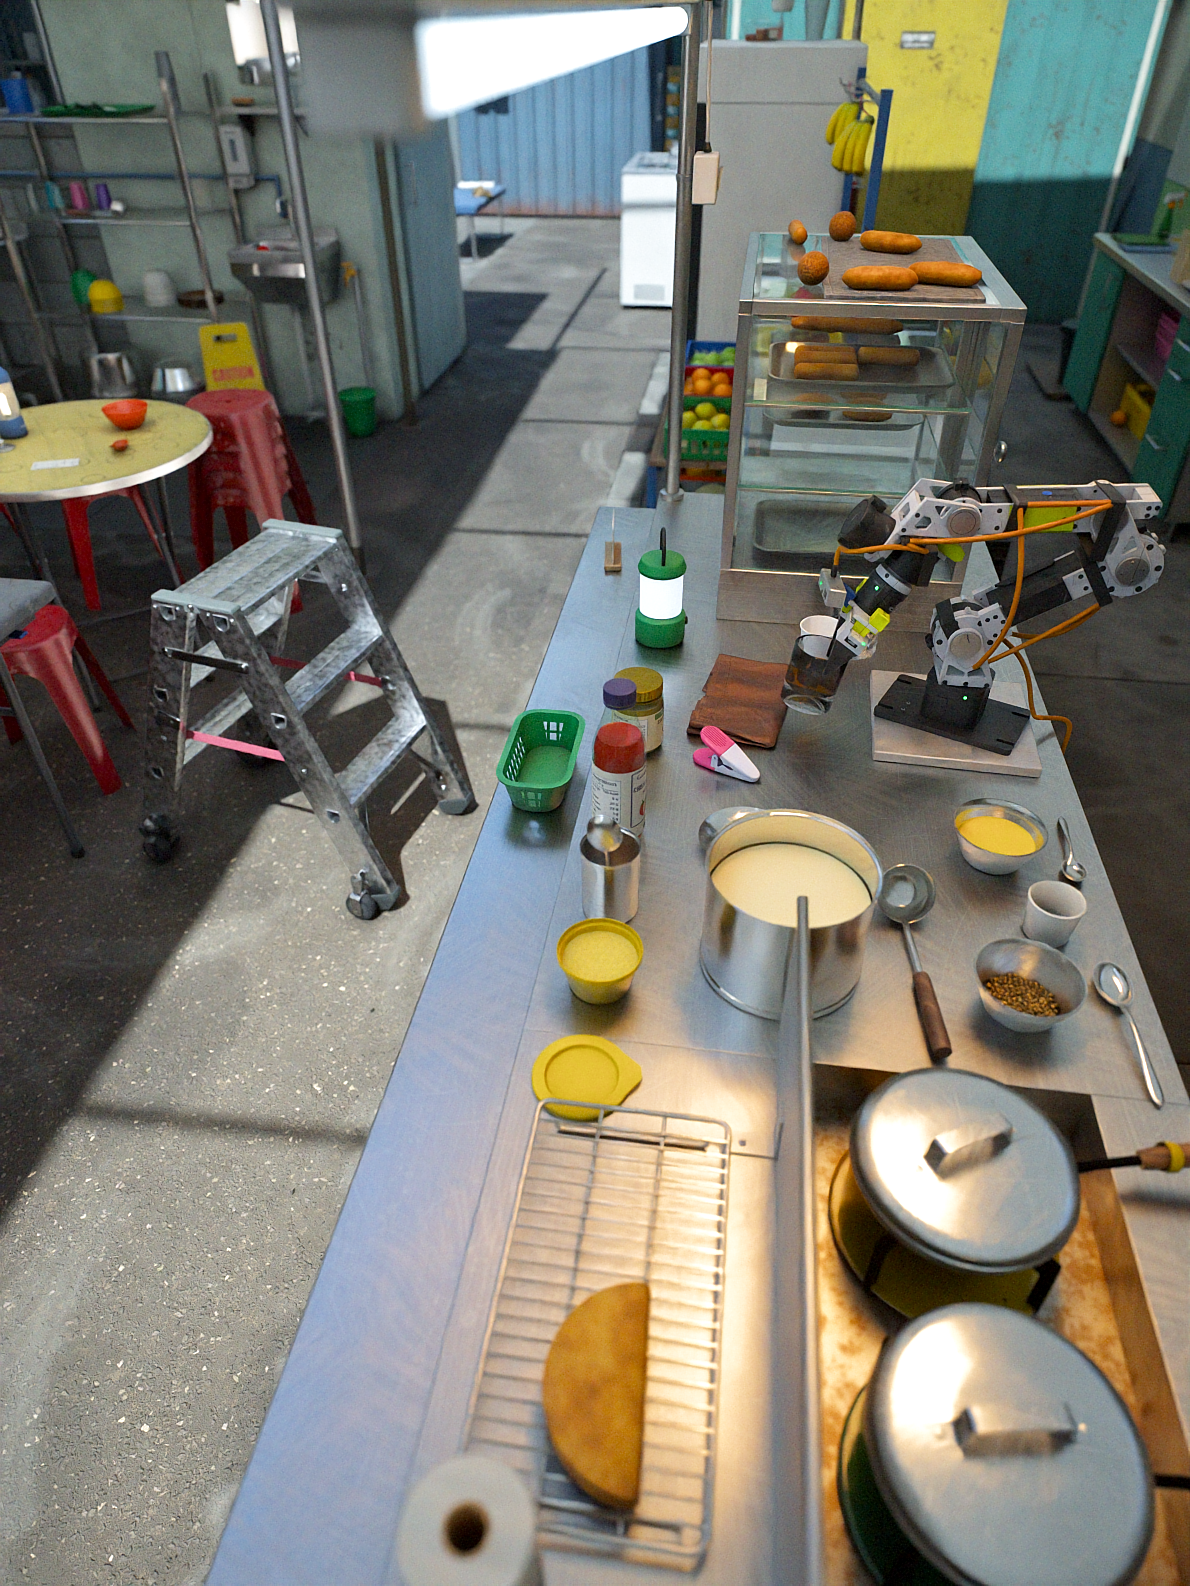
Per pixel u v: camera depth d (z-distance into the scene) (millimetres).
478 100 9837
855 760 1523
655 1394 832
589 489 4612
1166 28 6082
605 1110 1037
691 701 1653
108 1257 1800
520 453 4981
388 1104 1093
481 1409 824
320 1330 907
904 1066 1086
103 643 3525
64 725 3126
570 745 1596
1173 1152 945
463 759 2976
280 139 4661
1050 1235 891
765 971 1095
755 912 1127
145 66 4562
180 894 2531
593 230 9797
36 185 4933
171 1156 1957
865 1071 1088
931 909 1273
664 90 8772
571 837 1440
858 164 2911
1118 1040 1112
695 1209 959
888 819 1413
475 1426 814
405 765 2954
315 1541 783
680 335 2109
